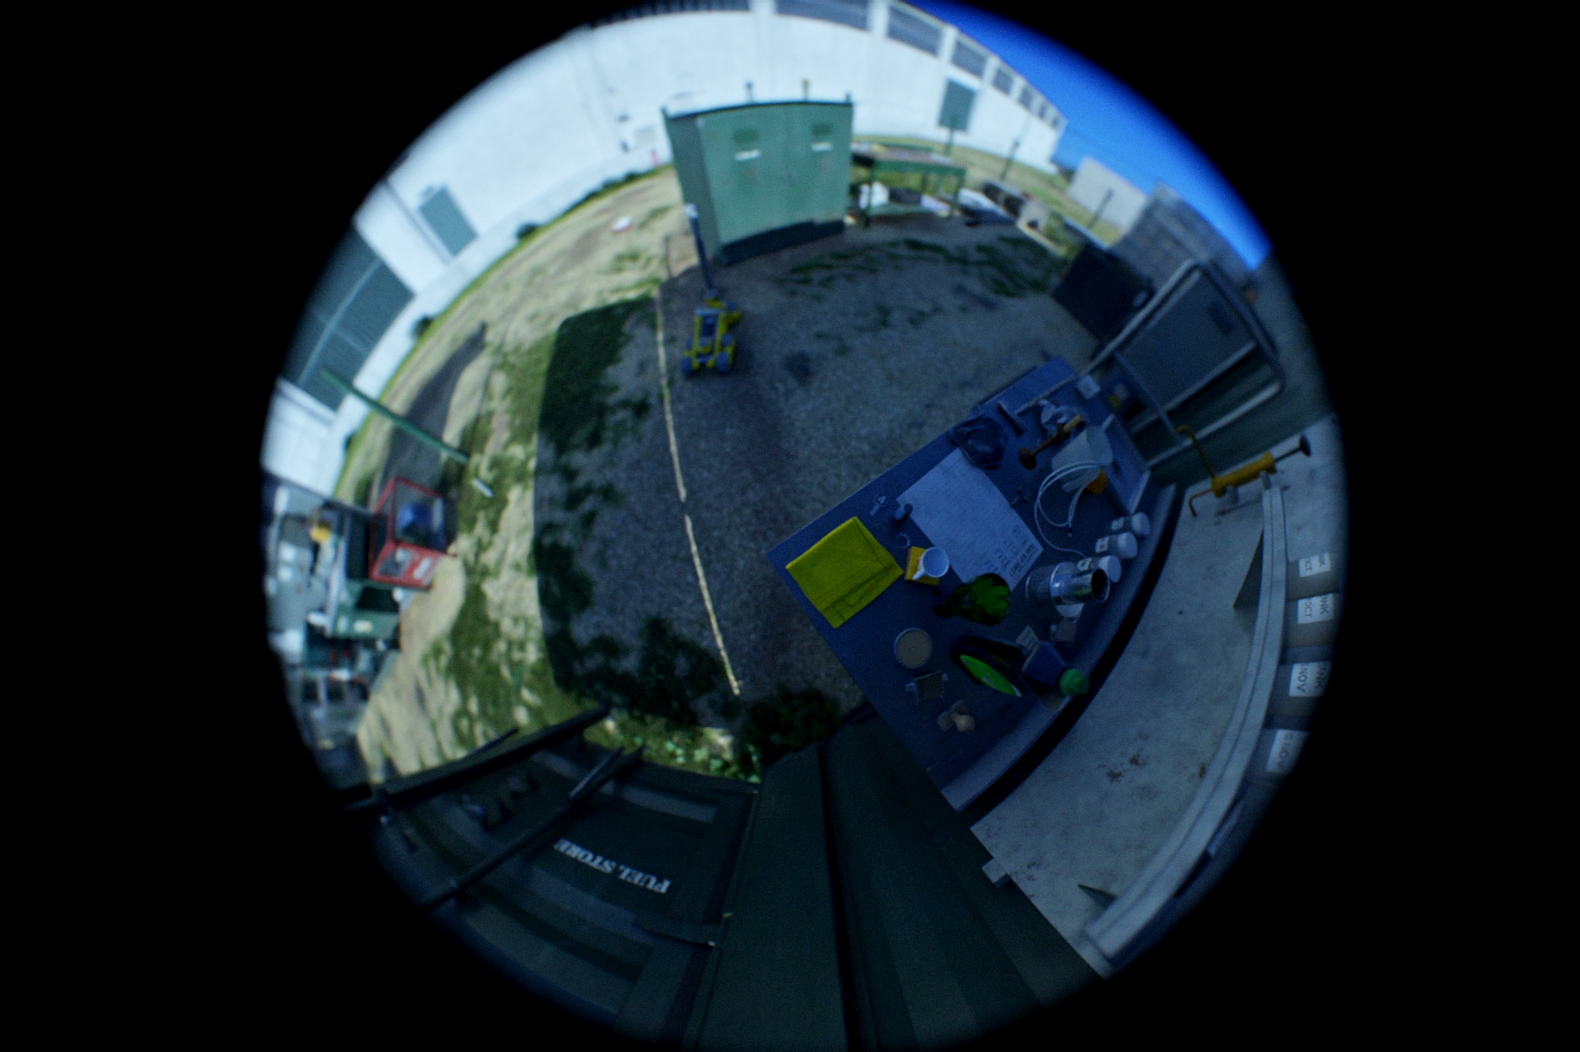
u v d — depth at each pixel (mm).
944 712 449
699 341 1592
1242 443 305
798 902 322
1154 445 936
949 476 572
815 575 515
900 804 523
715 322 1669
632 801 763
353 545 649
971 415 600
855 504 556
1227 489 266
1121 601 453
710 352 1647
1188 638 242
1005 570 522
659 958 169
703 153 1050
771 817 695
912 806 504
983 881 223
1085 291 1776
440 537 1320
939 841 363
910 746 441
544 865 300
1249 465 198
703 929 275
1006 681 338
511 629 1305
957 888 235
